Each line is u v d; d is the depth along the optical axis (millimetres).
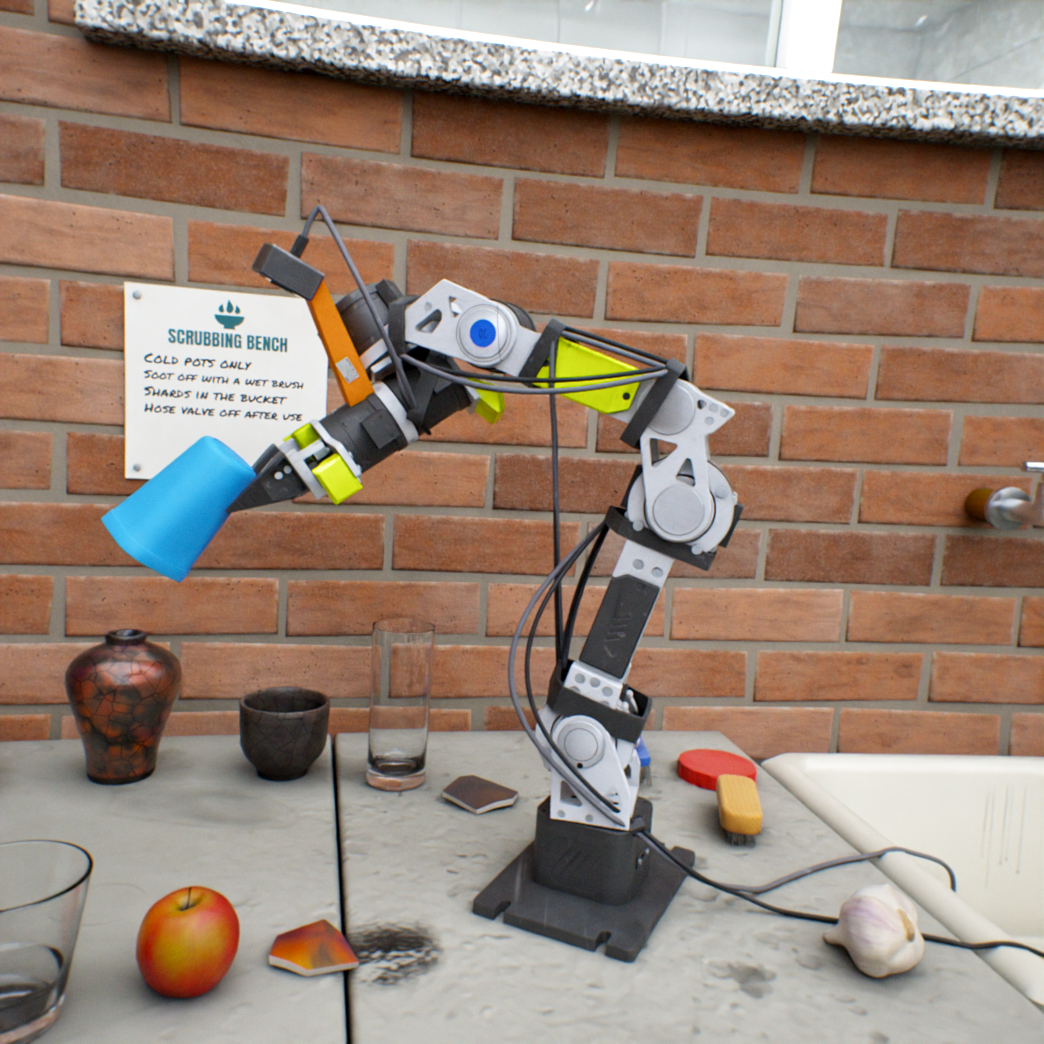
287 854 863
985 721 1323
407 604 1159
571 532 1184
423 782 1028
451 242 1111
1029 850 1208
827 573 1253
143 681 962
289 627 1137
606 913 782
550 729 804
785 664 1260
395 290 816
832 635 1266
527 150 1110
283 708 1065
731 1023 679
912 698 1300
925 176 1201
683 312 1170
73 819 914
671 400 740
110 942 730
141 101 1035
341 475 734
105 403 1067
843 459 1233
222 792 980
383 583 1151
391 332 779
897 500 1255
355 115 1073
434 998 682
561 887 808
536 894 802
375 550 1142
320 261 1088
